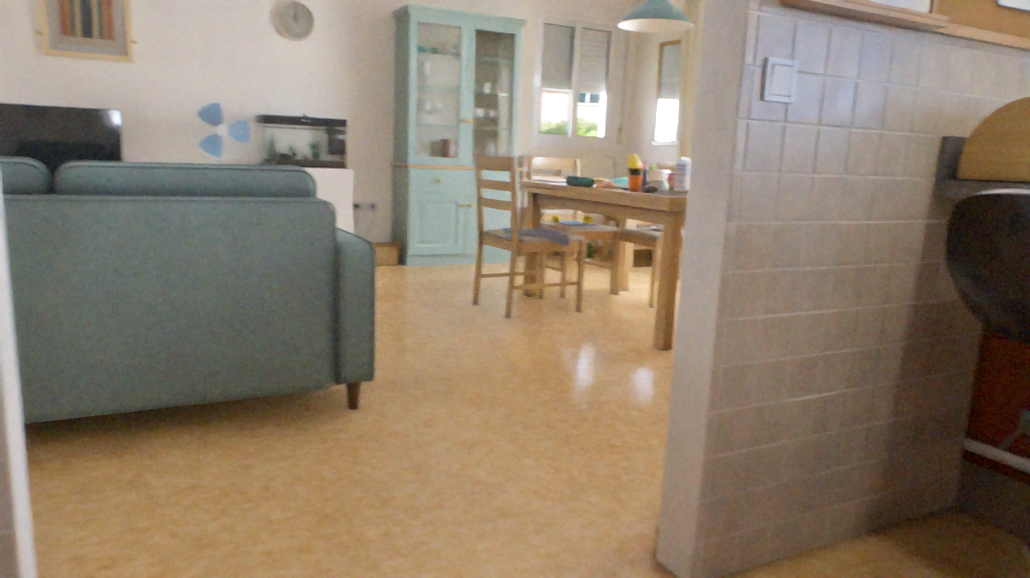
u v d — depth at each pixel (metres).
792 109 1.459
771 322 1.547
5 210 1.946
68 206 2.014
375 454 2.196
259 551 1.648
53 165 4.678
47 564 1.563
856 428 1.754
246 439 2.265
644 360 3.349
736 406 1.545
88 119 4.720
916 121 1.644
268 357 2.339
